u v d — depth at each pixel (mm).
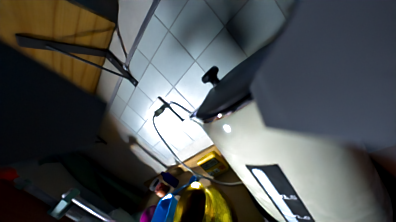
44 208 439
